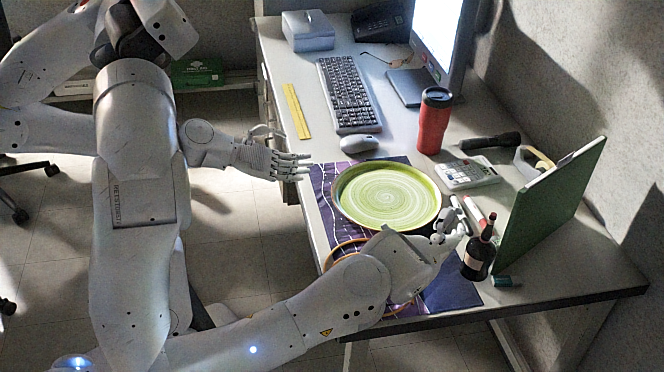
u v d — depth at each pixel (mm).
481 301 1138
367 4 2287
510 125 1656
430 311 1113
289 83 1782
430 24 1677
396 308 1115
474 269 1157
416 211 1328
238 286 2102
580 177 1220
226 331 740
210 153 1170
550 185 1116
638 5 1153
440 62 1634
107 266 622
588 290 1174
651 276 1198
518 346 1811
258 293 2080
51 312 1970
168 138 642
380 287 770
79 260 2164
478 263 1141
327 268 1190
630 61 1194
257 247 2261
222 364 710
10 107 946
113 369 671
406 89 1759
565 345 1420
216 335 735
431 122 1445
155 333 663
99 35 813
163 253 641
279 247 2266
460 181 1413
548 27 1473
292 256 2231
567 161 1116
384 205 1340
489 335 1980
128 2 782
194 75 2878
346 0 2257
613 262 1240
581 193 1290
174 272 938
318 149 1519
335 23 2162
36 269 2118
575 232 1310
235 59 3138
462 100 1728
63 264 2144
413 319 1097
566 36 1402
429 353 1912
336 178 1393
